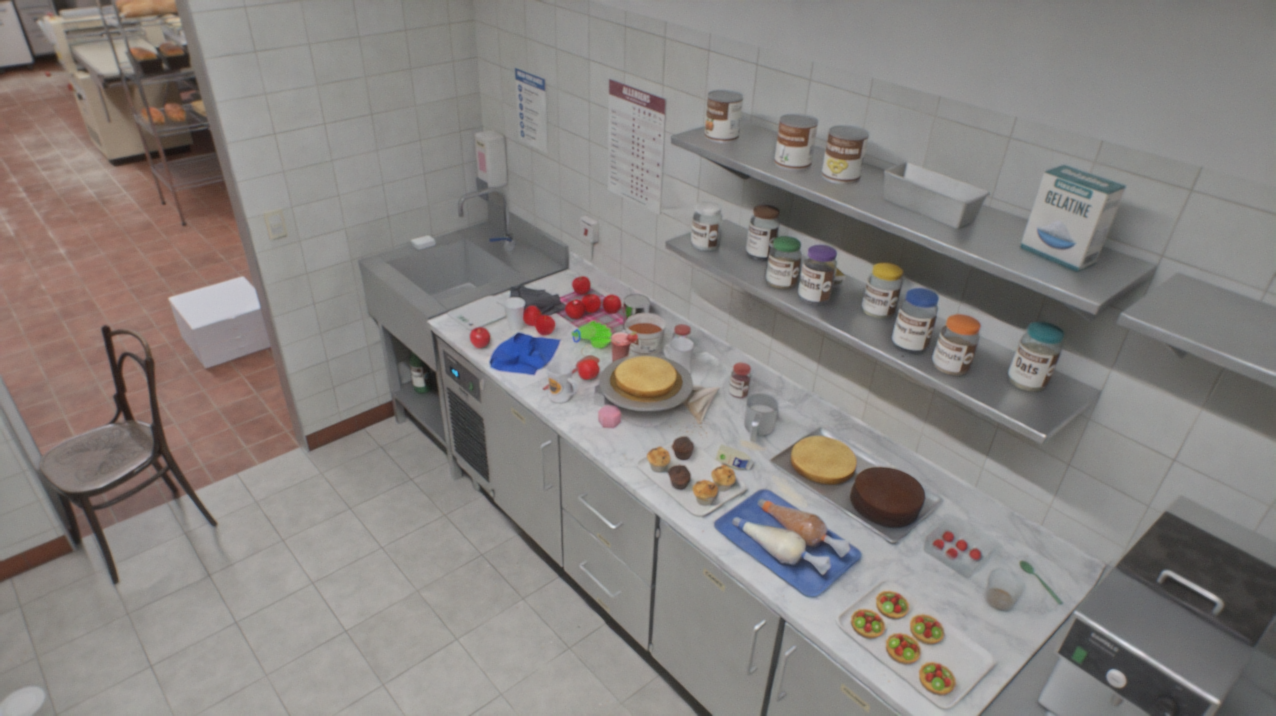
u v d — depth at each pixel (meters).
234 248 5.629
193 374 4.418
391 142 3.478
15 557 3.241
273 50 3.011
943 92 2.022
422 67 3.416
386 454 3.924
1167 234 1.760
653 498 2.426
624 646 3.069
